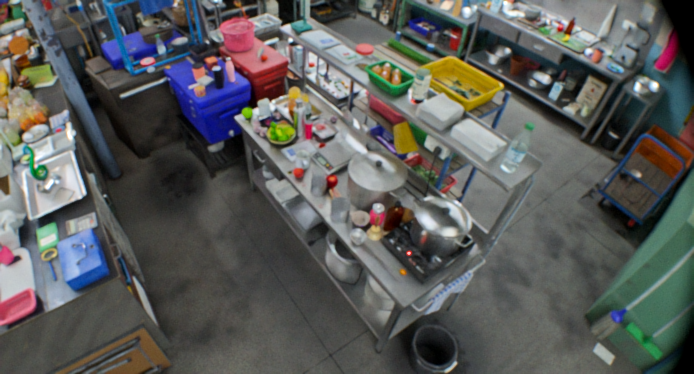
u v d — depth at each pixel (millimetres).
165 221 3066
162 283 2674
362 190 1937
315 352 2318
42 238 1800
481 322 2410
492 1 4063
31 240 1807
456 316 2447
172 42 3244
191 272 2732
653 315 1903
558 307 2447
